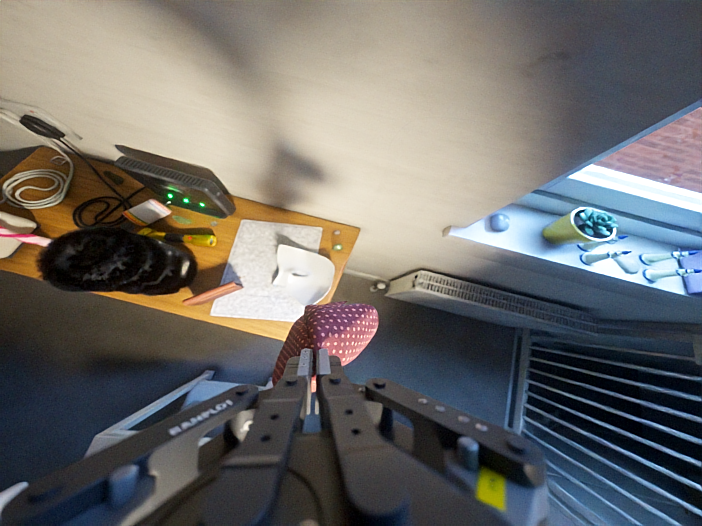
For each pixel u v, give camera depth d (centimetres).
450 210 44.9
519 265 63.3
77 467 5.8
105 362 112.6
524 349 128.8
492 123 25.6
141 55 28.2
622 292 63.9
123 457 6.1
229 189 61.7
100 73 32.7
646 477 141.6
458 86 22.8
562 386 255.1
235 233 60.4
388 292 118.0
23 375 107.6
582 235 43.9
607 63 18.4
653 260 50.6
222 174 54.1
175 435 6.9
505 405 123.9
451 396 122.8
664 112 20.6
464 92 23.2
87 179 61.5
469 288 84.7
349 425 6.8
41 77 36.7
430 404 8.6
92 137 52.2
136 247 37.7
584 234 43.9
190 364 115.9
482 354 132.0
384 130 30.2
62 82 36.6
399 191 42.9
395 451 6.5
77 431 102.6
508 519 5.2
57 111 45.2
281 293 55.8
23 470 96.6
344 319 18.7
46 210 57.5
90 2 23.6
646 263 51.4
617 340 139.4
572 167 28.6
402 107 26.4
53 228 56.2
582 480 114.5
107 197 59.8
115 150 55.8
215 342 120.5
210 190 48.5
